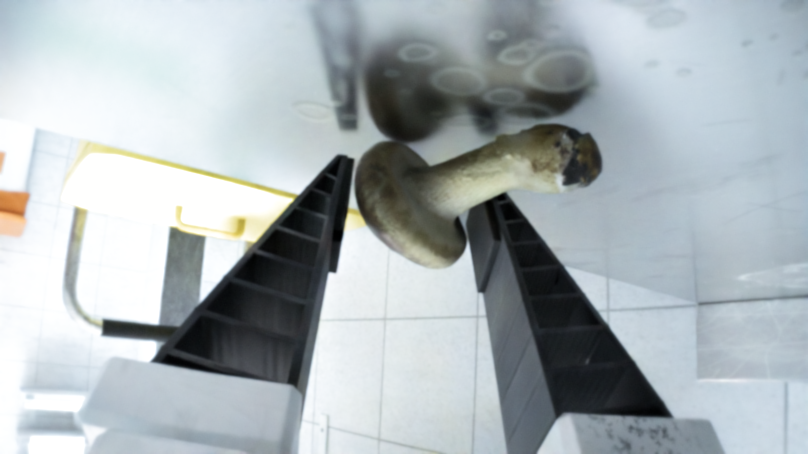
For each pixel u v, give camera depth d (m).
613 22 0.083
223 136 0.142
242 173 0.173
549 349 0.095
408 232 0.123
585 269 0.324
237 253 2.346
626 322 0.571
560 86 0.106
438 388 0.768
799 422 0.412
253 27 0.090
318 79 0.109
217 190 0.636
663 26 0.082
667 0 0.075
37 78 0.106
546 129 0.118
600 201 0.184
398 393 0.830
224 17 0.087
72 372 1.802
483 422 0.696
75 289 0.769
